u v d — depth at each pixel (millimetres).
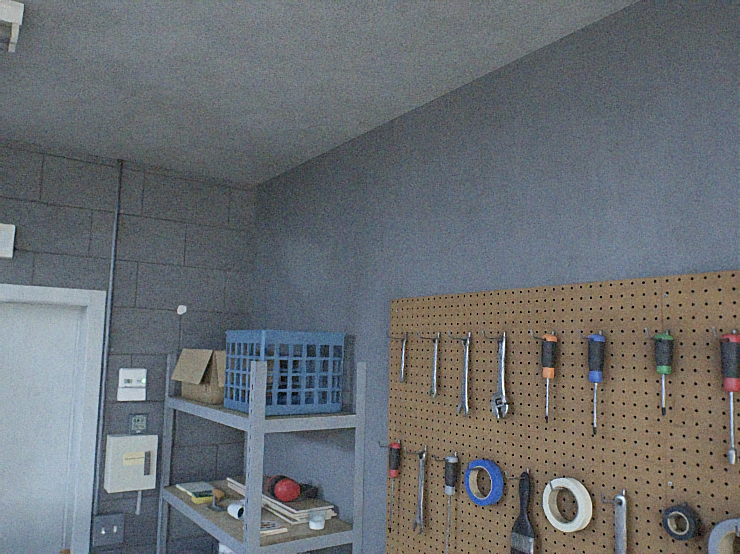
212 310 2813
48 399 2544
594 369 1289
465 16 1424
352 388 2149
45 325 2560
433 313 1785
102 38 1566
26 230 2392
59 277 2449
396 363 1910
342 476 2154
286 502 2168
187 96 1930
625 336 1272
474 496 1535
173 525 2634
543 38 1515
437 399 1739
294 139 2313
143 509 2567
